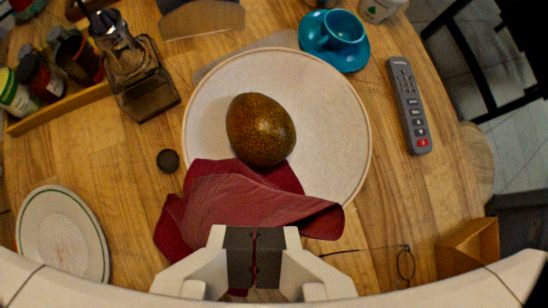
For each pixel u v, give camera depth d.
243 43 0.389
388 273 0.344
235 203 0.162
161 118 0.355
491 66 1.426
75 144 0.335
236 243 0.084
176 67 0.371
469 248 0.361
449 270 0.316
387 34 0.424
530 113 1.422
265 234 0.090
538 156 1.353
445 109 0.408
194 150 0.311
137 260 0.315
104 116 0.347
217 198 0.184
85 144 0.337
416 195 0.371
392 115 0.392
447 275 0.320
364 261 0.345
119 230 0.320
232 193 0.178
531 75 1.536
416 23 1.381
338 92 0.346
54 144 0.330
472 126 0.751
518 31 0.724
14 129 0.296
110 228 0.319
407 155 0.382
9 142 0.318
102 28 0.183
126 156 0.341
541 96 0.691
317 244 0.344
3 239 0.525
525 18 0.614
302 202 0.139
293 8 0.412
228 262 0.082
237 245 0.083
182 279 0.063
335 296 0.059
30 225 0.290
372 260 0.346
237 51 0.381
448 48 1.379
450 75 1.332
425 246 0.357
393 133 0.386
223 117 0.340
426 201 0.371
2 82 0.242
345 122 0.346
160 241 0.316
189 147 0.307
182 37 0.379
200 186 0.256
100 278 0.288
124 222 0.323
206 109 0.327
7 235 0.532
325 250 0.343
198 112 0.320
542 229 0.713
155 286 0.059
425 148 0.369
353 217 0.355
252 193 0.168
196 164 0.303
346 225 0.352
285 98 0.360
